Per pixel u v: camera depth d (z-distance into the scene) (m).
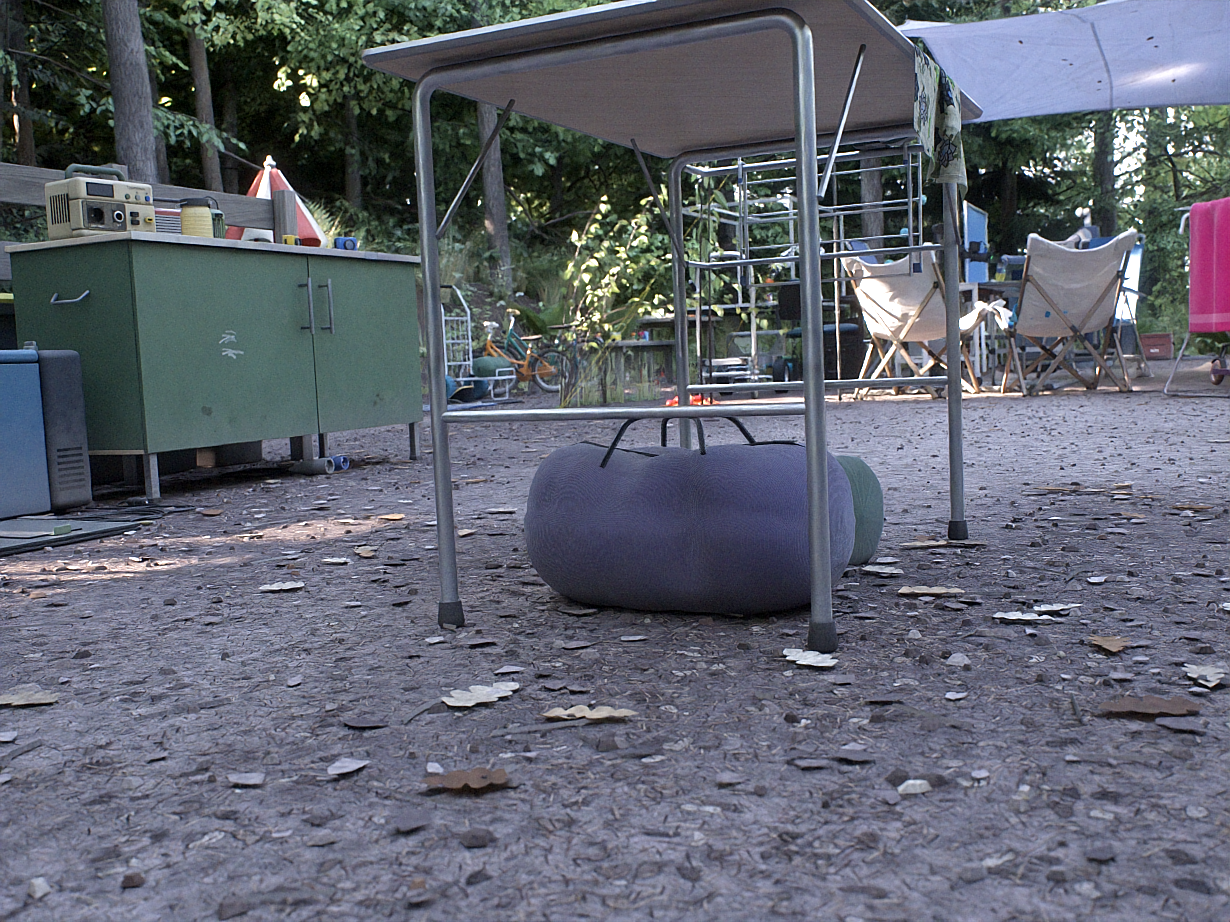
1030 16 6.720
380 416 4.057
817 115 1.909
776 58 1.522
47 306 3.282
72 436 3.058
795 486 1.446
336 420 3.854
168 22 11.632
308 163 18.559
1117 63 8.808
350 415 3.916
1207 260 5.810
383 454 4.612
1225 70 9.242
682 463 1.518
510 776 0.951
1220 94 9.413
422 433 5.886
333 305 3.844
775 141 2.088
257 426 3.536
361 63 15.472
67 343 3.262
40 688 1.316
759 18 1.281
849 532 1.533
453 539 1.526
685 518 1.496
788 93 1.734
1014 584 1.613
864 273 7.015
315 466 3.819
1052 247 6.442
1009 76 9.120
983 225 13.058
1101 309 6.710
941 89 1.686
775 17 1.274
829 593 1.315
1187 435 3.734
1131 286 9.570
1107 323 6.812
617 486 1.554
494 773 0.961
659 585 1.512
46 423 3.001
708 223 5.777
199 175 16.340
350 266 3.921
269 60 15.708
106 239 3.147
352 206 15.788
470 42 1.378
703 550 1.462
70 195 3.245
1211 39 8.501
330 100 15.401
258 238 8.768
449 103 17.741
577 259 16.184
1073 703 1.082
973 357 8.141
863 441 4.149
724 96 1.734
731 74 1.598
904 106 1.870
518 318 14.823
